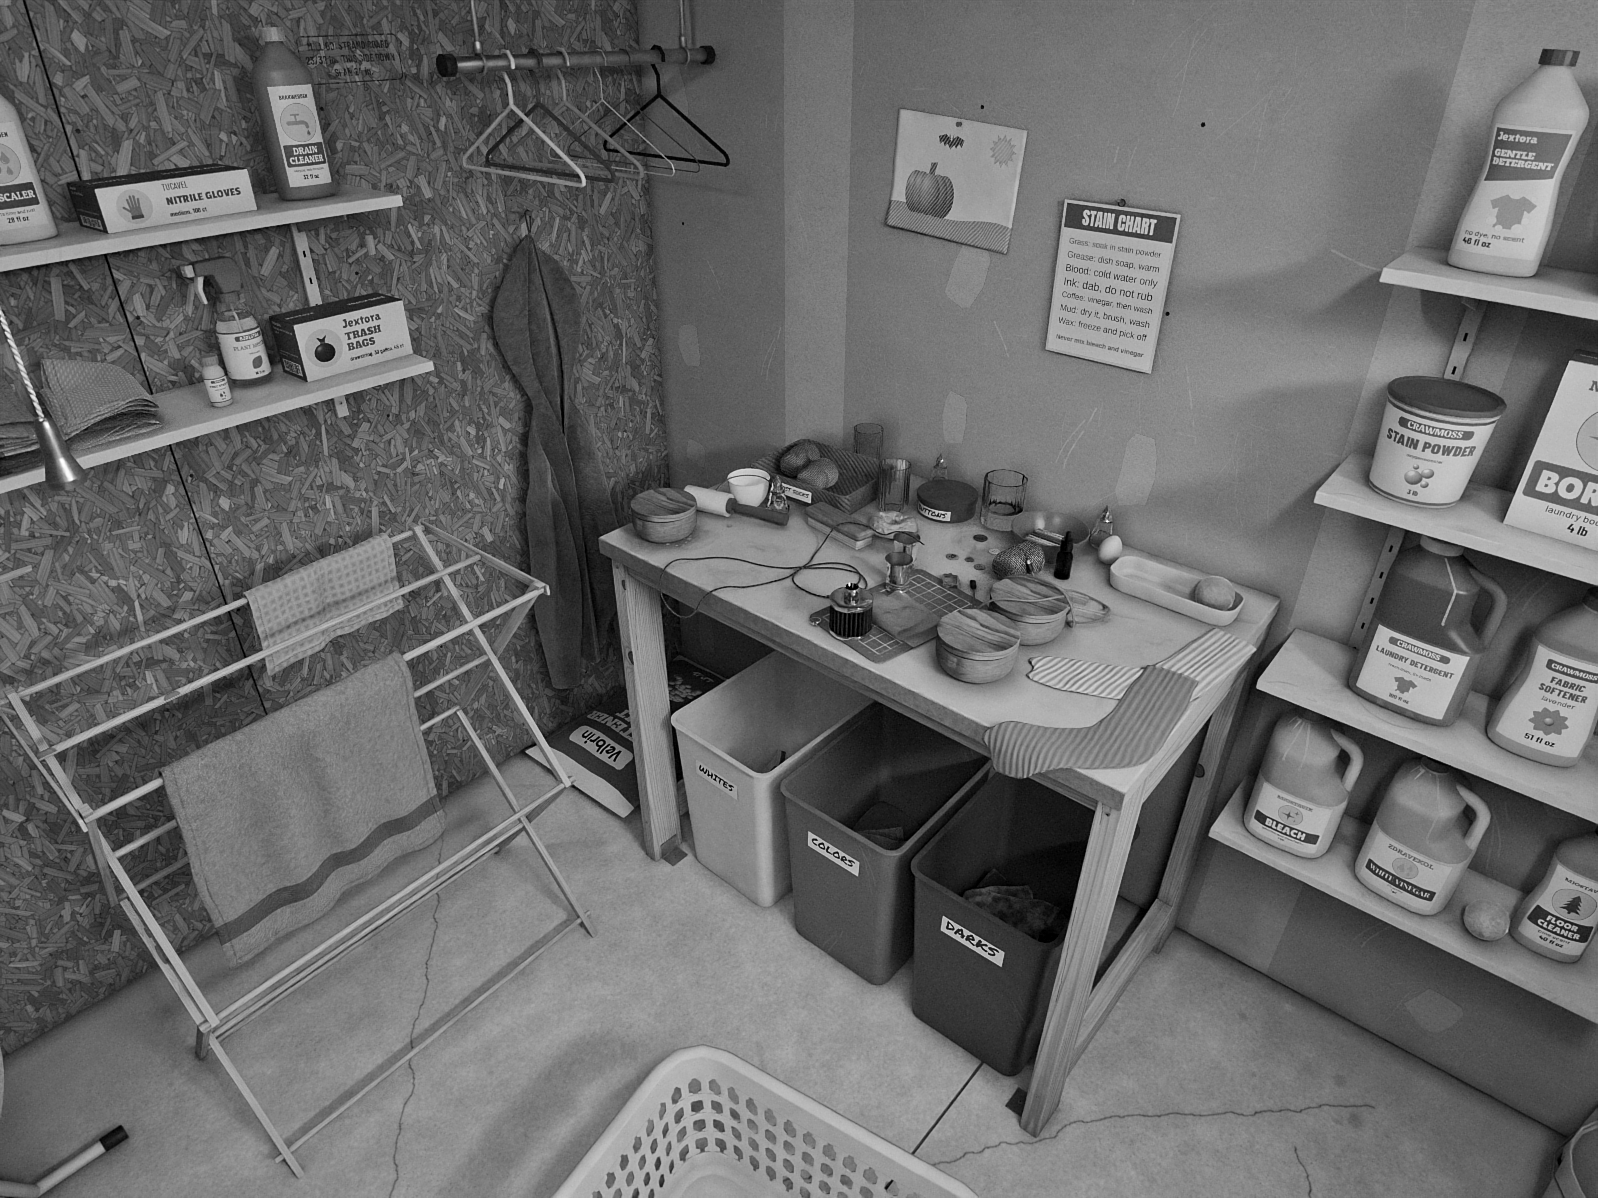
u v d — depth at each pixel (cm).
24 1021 184.4
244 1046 188.9
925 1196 144.2
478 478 224.7
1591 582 118.0
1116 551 176.0
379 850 157.1
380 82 176.4
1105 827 133.6
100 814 119.8
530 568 246.3
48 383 146.5
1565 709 131.6
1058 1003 155.3
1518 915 149.4
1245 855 195.4
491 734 255.7
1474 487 138.5
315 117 156.3
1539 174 111.1
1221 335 157.9
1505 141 111.8
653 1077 156.1
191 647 186.4
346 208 157.7
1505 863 160.4
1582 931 142.2
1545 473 122.6
